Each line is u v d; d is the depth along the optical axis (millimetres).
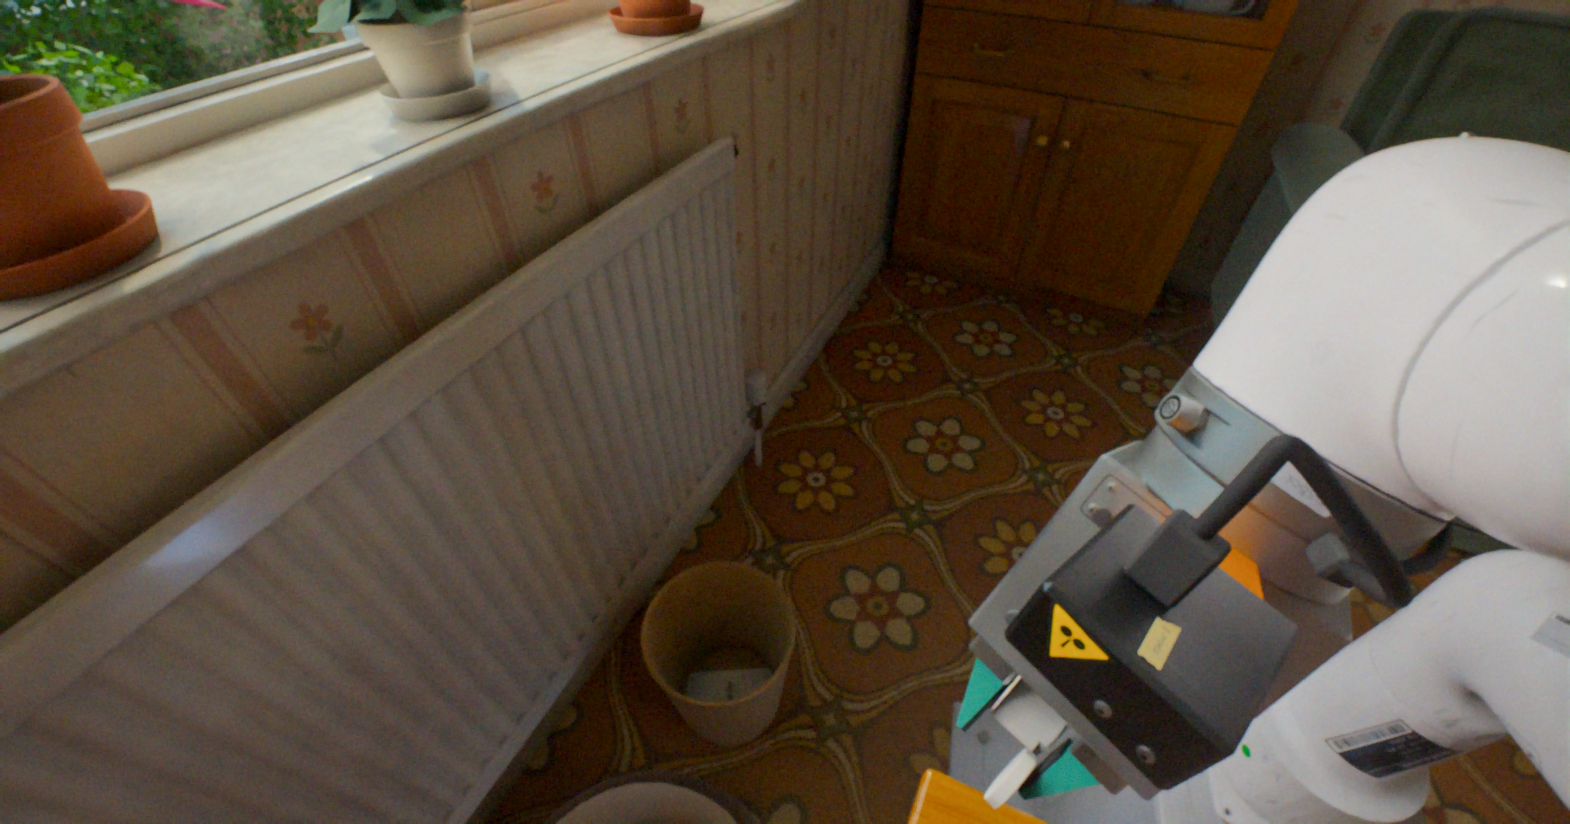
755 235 1115
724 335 994
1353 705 373
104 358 342
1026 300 1860
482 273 586
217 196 415
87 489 352
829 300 1649
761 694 785
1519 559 303
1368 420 136
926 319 1781
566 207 662
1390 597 104
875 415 1491
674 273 799
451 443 544
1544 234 108
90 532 359
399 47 477
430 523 547
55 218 317
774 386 1437
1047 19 1358
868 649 1064
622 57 669
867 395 1543
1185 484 172
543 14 772
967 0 1392
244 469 389
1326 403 143
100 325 316
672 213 748
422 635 578
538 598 746
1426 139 1193
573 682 977
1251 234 1517
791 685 1018
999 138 1564
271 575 424
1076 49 1358
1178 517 112
